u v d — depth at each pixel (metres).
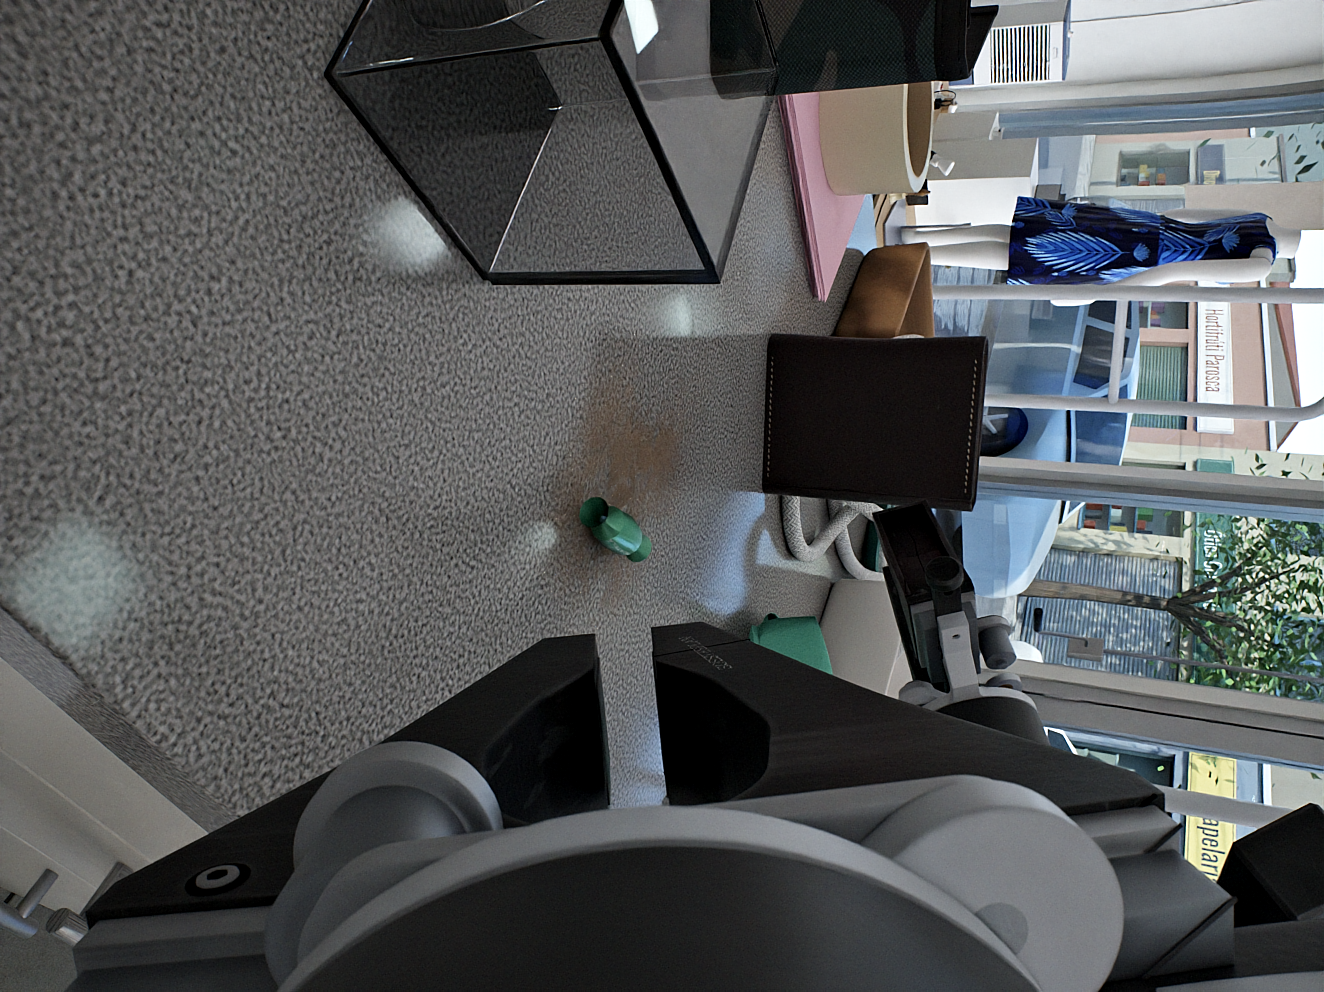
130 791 0.310
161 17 0.182
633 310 0.375
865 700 0.112
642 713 0.420
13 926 0.607
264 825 0.093
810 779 0.092
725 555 0.496
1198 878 0.073
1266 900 0.273
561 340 0.328
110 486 0.183
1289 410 1.994
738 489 0.505
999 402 2.246
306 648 0.235
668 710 0.137
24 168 0.162
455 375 0.277
